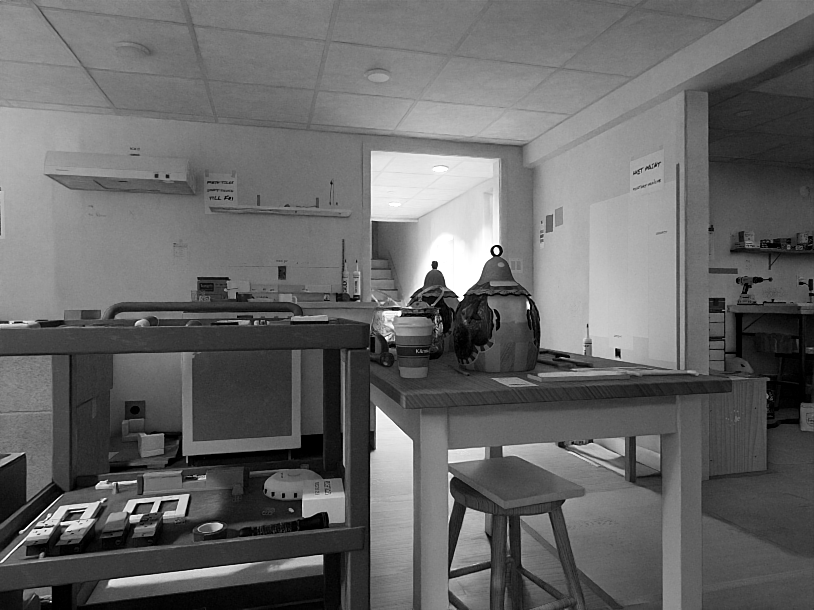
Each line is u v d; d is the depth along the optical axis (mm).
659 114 2928
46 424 1440
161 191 3583
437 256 7079
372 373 1233
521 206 4301
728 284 4802
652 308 2983
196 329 868
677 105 2780
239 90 3155
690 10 2298
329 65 2825
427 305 1526
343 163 3946
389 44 2596
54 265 3478
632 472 2738
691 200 2740
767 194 4912
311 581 1405
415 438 1025
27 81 3022
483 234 5538
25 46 2610
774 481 2742
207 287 3458
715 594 1684
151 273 3622
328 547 921
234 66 2835
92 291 3533
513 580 1551
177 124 3664
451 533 1412
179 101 3326
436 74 2932
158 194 3633
